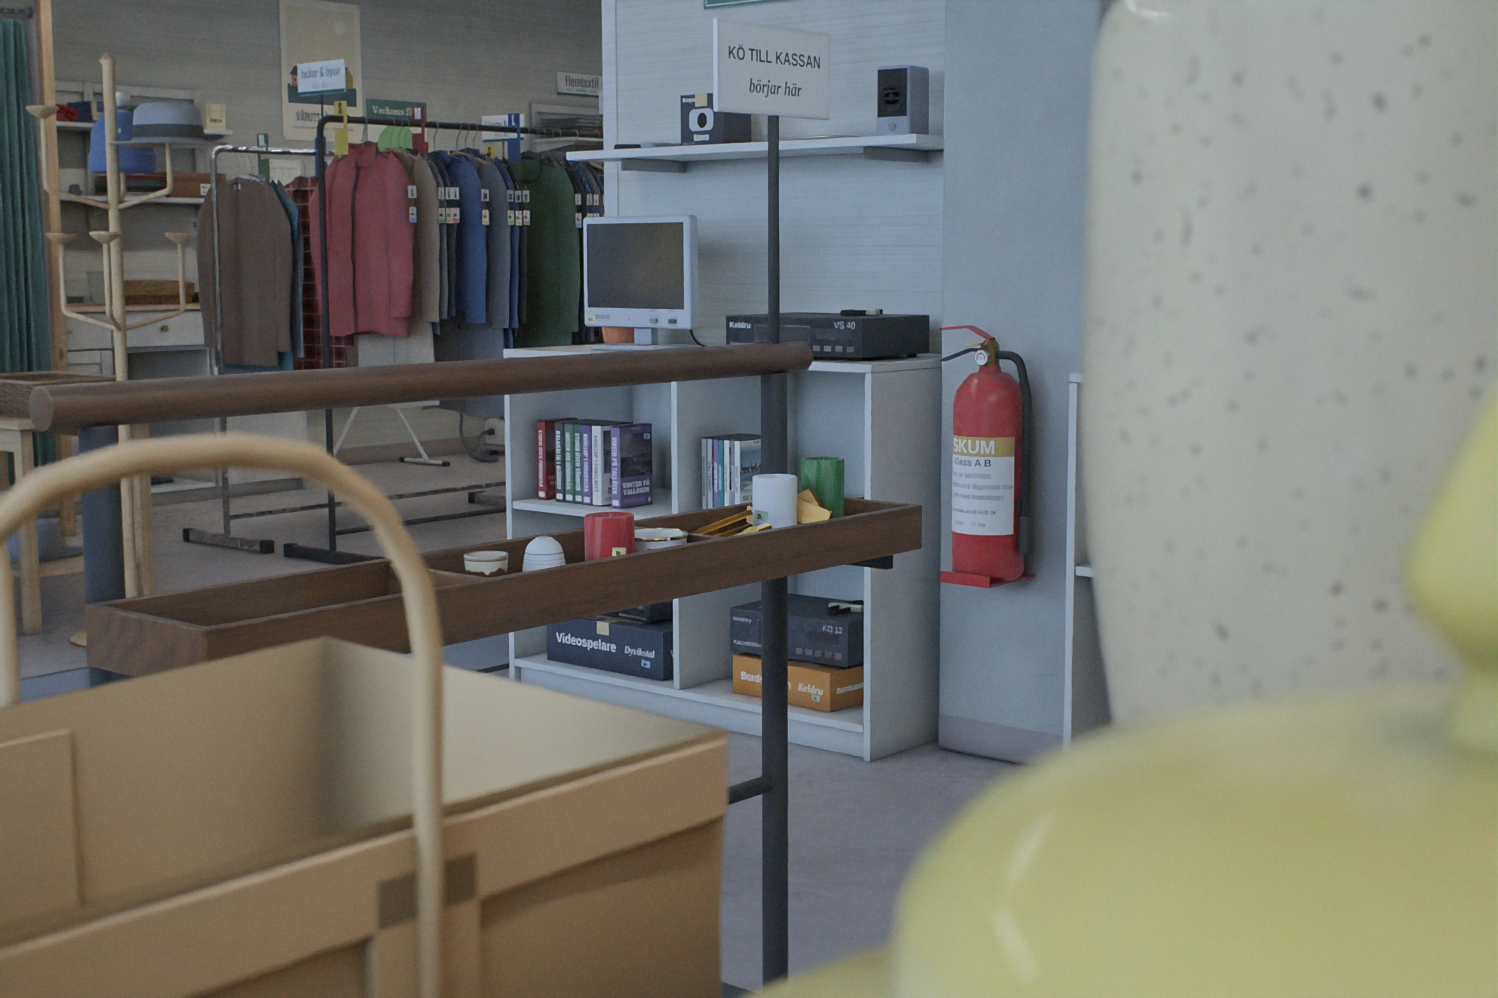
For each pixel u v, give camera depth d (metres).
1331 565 0.291
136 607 1.904
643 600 2.186
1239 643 0.304
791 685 4.390
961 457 3.983
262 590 2.016
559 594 2.084
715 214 4.937
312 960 0.374
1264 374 0.293
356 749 0.551
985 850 0.149
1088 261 0.334
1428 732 0.151
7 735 0.488
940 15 4.440
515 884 0.409
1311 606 0.294
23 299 7.453
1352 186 0.283
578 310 7.423
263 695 0.545
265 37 9.565
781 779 2.739
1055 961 0.131
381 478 9.563
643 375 2.455
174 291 8.676
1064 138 3.944
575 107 11.184
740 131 4.707
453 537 7.558
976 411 3.948
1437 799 0.136
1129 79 0.314
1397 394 0.283
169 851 0.527
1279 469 0.293
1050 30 3.941
